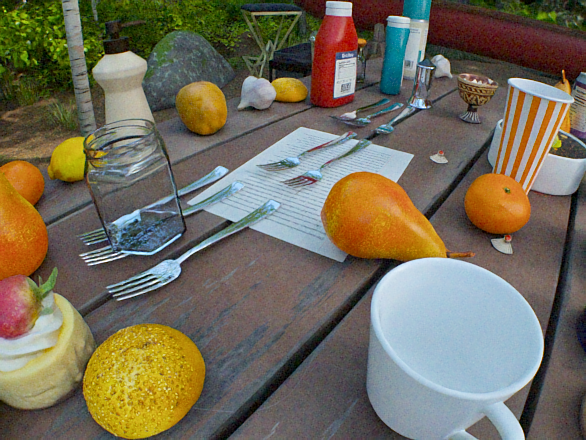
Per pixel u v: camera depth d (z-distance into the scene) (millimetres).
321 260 315
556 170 397
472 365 200
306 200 390
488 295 186
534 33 1931
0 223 237
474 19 2120
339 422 200
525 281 295
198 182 406
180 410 187
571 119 578
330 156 477
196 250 309
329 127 561
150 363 189
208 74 3159
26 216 258
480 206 334
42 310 195
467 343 203
